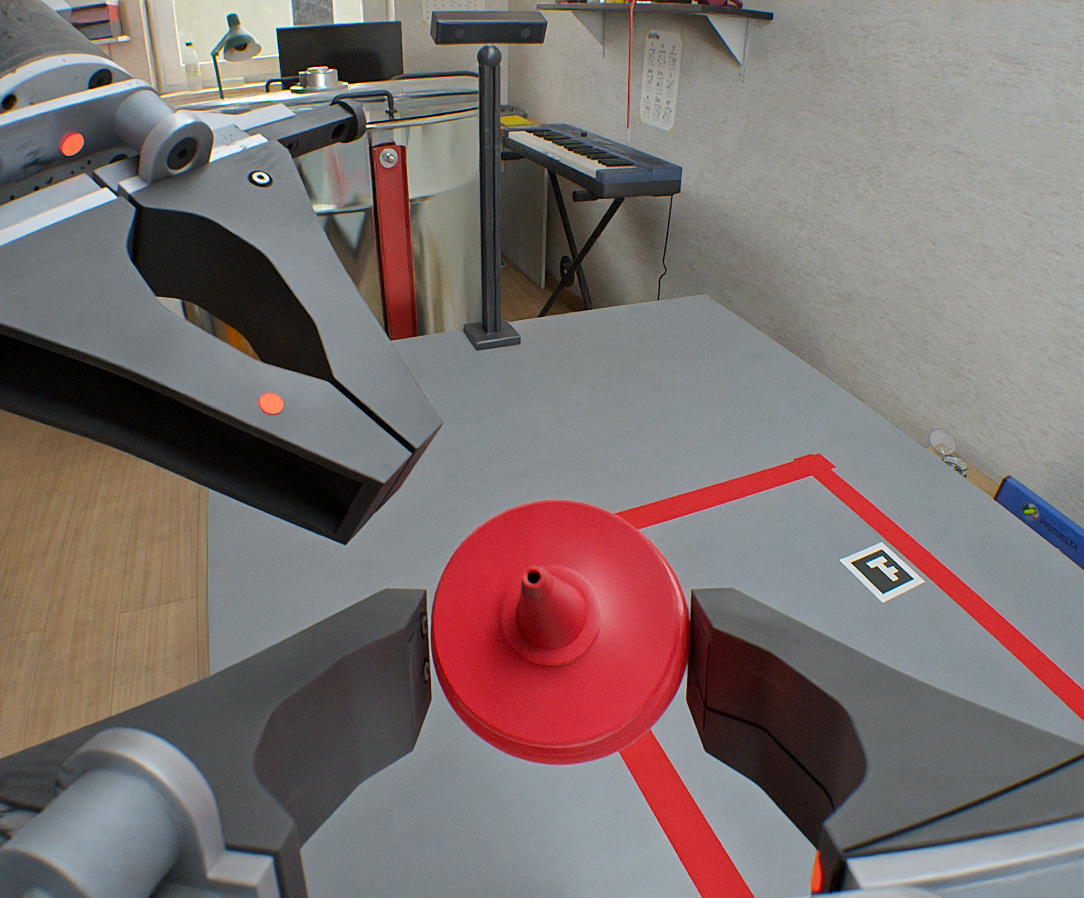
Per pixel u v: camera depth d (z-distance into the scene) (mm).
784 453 660
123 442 112
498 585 118
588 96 2371
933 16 1048
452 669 113
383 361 124
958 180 1103
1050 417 1025
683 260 2039
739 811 355
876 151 1267
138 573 1501
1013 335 1068
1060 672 422
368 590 498
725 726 109
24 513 1654
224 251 127
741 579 515
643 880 322
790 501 596
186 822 51
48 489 1748
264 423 104
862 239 1362
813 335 1574
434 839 340
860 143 1301
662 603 114
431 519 568
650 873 325
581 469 633
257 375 108
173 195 121
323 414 111
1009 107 966
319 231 136
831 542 550
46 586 1438
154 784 51
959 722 74
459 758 384
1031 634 455
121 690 1221
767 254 1669
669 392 757
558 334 876
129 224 112
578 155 1898
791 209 1548
